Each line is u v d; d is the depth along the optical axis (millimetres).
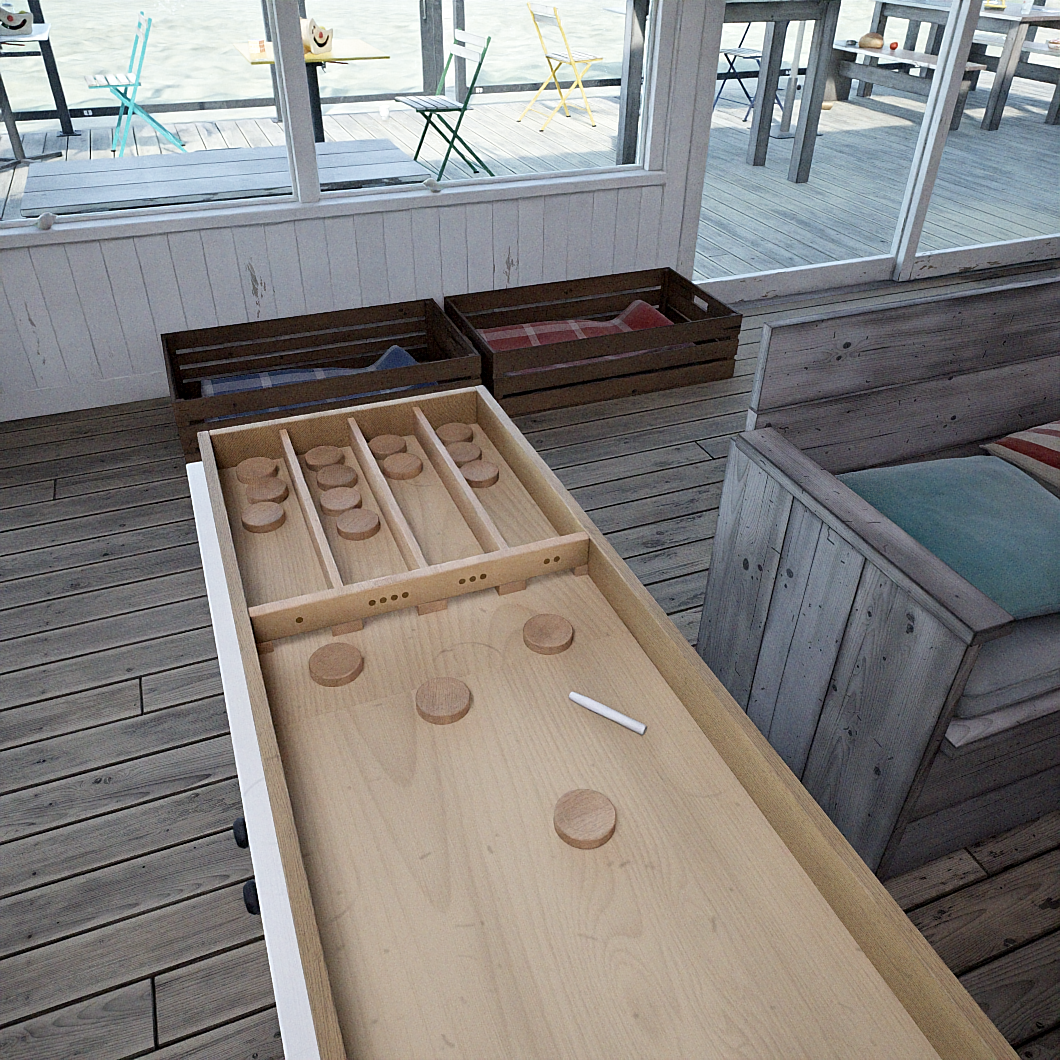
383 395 2718
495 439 1240
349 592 903
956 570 1360
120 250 2737
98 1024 1349
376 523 1071
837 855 660
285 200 2882
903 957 610
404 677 879
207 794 1697
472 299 3213
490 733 821
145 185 2973
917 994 604
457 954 649
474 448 1221
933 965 591
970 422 1822
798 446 1670
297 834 731
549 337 3263
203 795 1695
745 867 710
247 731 838
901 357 1646
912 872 1577
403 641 921
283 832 669
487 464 1186
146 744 1794
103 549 2326
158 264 2800
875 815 1458
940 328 1643
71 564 2272
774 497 1540
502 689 867
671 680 866
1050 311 1732
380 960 645
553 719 836
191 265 2838
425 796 763
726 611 1777
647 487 2601
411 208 2978
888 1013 618
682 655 833
